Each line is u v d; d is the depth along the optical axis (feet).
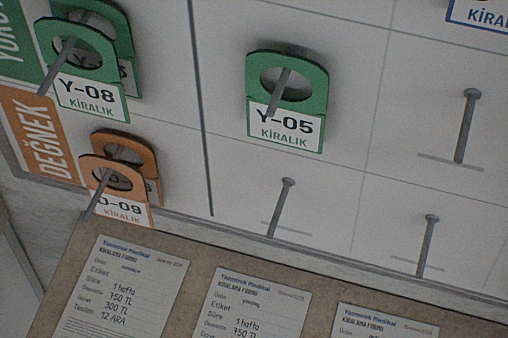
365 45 2.083
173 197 2.998
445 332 3.173
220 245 3.346
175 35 2.262
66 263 3.318
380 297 3.239
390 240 2.809
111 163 2.664
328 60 2.167
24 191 3.457
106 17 2.231
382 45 2.066
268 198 2.815
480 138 2.247
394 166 2.461
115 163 2.657
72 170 3.051
